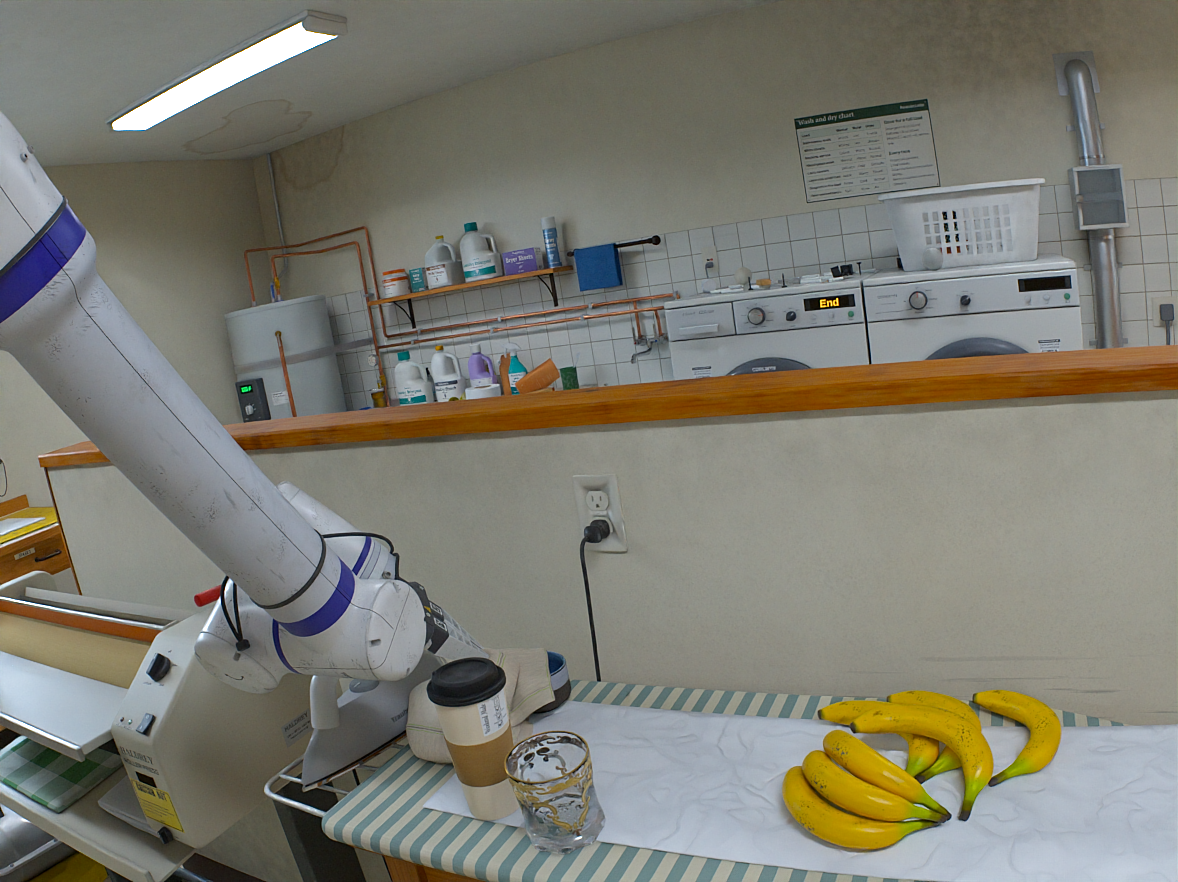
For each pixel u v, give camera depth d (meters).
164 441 0.593
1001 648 1.001
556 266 3.846
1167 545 0.875
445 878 0.896
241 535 0.668
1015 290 2.406
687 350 2.945
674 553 1.175
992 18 2.835
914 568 1.029
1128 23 2.590
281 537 0.699
